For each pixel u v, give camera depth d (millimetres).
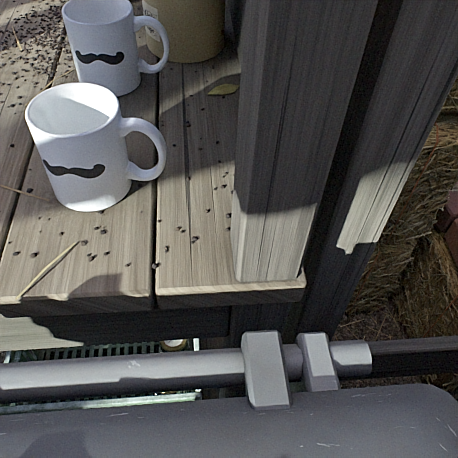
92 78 555
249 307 444
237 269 396
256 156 292
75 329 460
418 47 303
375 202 423
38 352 1081
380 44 315
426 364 697
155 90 594
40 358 1079
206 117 560
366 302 1309
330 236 458
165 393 951
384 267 1168
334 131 282
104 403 867
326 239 464
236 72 629
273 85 252
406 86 326
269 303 441
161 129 541
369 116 345
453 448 270
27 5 727
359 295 1272
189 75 618
